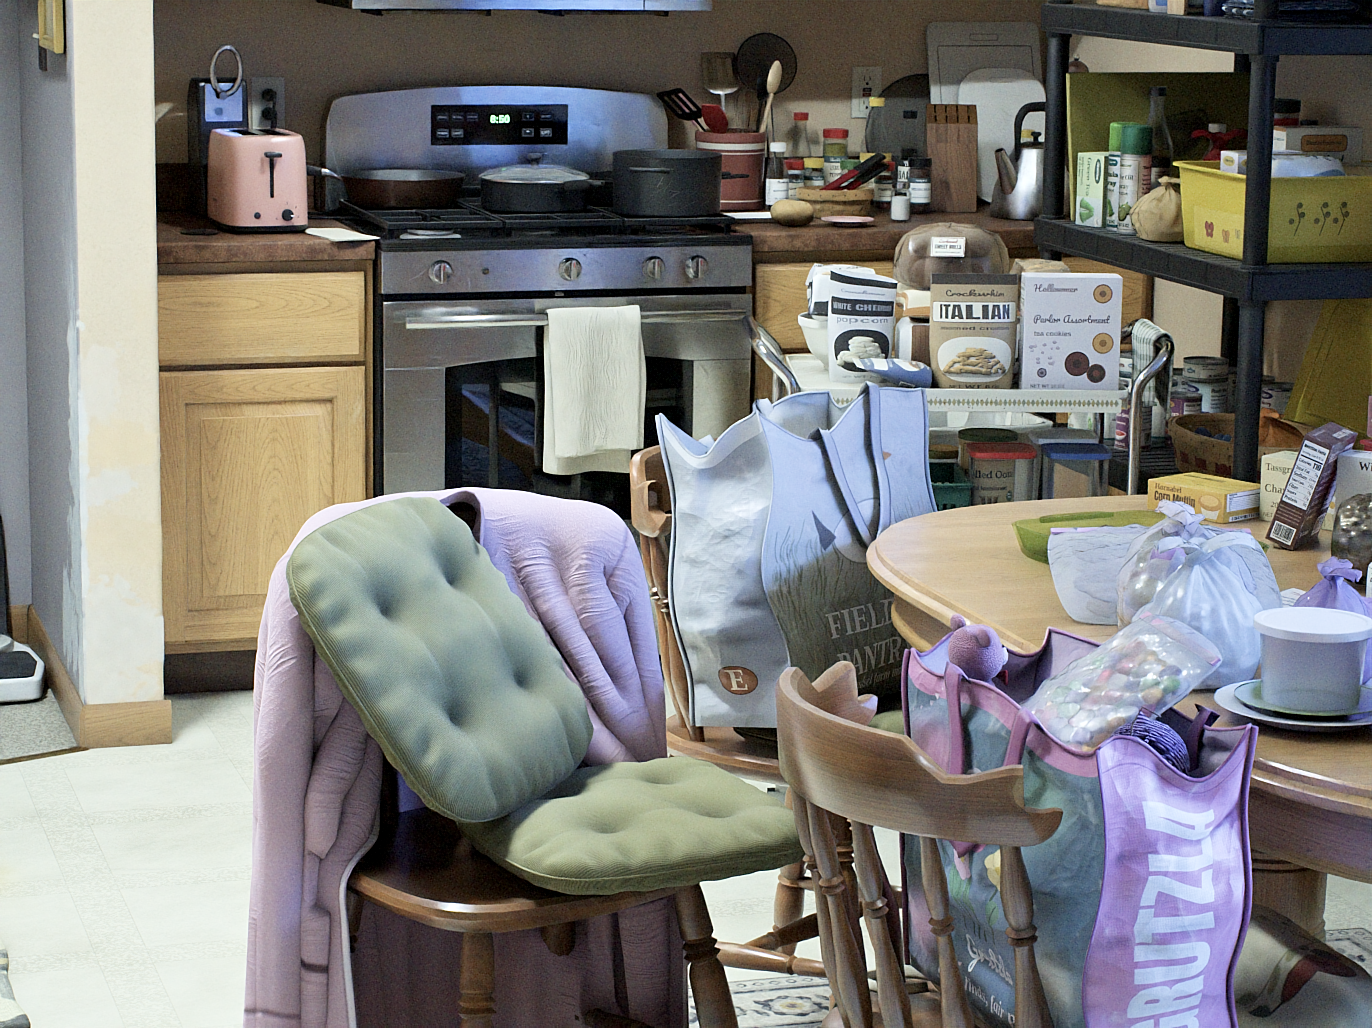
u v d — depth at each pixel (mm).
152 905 5227
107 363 6048
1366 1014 3230
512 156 7036
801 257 6726
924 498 4625
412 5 6613
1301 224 5630
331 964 3898
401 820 4101
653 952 4204
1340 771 3189
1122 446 6166
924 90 7369
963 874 3238
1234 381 6417
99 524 6098
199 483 6426
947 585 4015
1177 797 3054
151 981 4867
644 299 6563
